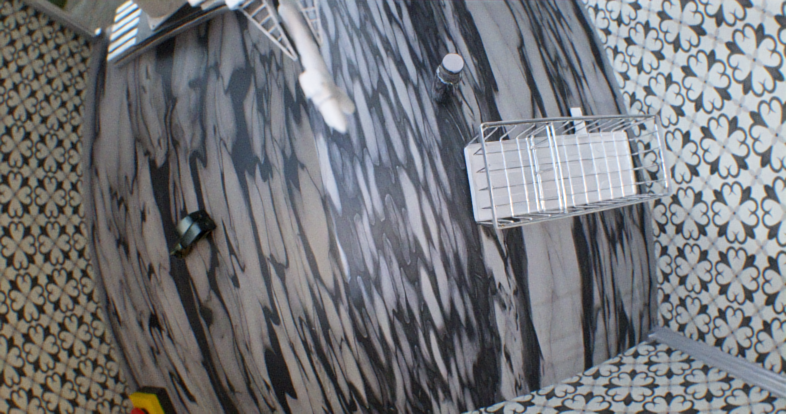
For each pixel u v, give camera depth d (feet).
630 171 1.225
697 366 0.895
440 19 1.407
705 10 0.650
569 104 1.396
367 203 1.372
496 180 1.292
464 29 1.406
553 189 1.298
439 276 1.362
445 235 1.368
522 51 1.404
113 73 1.393
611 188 1.229
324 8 1.407
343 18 1.405
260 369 1.338
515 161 1.302
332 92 0.547
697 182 0.995
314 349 1.345
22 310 0.688
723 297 0.852
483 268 1.364
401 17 1.406
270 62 1.394
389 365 1.345
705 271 0.982
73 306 1.096
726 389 0.635
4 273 0.617
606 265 1.367
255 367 1.338
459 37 1.404
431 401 1.338
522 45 1.405
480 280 1.362
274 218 1.367
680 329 1.150
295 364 1.341
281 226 1.365
